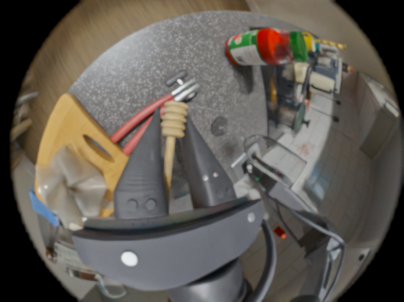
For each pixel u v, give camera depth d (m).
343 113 0.393
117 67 0.106
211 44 0.159
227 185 0.070
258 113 0.342
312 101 0.610
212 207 0.064
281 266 0.196
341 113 0.405
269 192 0.335
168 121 0.077
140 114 0.158
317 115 0.517
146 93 0.159
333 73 0.306
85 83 0.084
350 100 0.376
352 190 0.185
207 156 0.075
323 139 0.412
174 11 0.429
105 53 0.078
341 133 0.352
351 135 0.290
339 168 0.284
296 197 0.245
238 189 0.487
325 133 0.422
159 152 0.058
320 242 0.096
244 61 0.172
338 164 0.296
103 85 0.108
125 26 0.336
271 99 0.335
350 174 0.226
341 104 0.424
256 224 0.056
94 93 0.104
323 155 0.371
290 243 0.243
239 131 0.335
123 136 0.172
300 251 0.199
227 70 0.210
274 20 0.152
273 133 0.463
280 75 0.298
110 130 0.152
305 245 0.134
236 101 0.270
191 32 0.128
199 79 0.194
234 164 0.398
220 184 0.067
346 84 0.416
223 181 0.070
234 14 0.121
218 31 0.144
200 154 0.073
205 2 0.431
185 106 0.079
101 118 0.132
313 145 0.431
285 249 0.237
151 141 0.058
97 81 0.097
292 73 0.331
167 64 0.149
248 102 0.294
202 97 0.219
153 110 0.167
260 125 0.382
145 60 0.126
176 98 0.167
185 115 0.083
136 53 0.110
